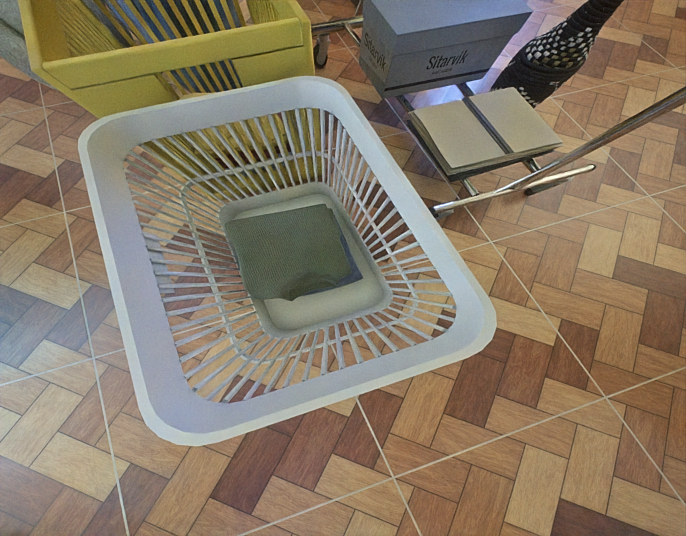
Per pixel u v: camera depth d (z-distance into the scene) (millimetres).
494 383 403
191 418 166
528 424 386
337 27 525
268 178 507
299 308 432
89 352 411
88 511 348
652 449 378
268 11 314
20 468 362
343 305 435
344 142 291
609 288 453
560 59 393
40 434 375
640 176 528
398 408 391
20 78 594
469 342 173
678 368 413
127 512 348
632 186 520
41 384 396
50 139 540
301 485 360
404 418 387
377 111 575
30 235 472
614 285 455
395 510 352
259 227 359
